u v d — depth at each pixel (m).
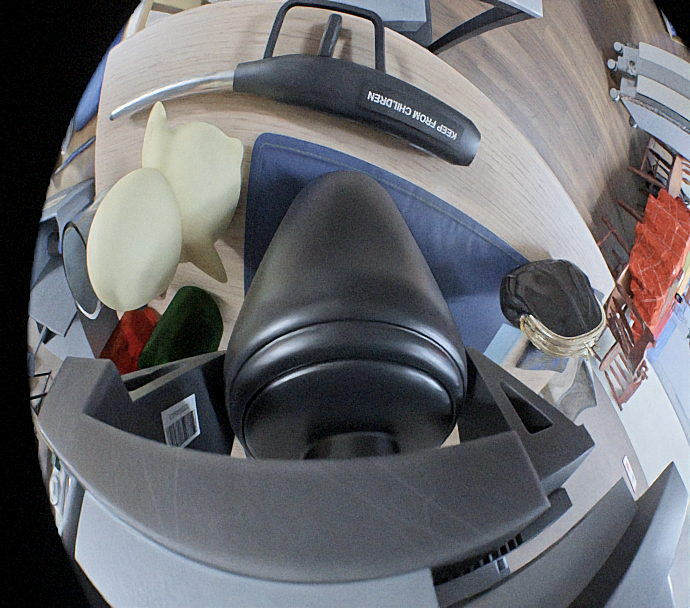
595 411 1.376
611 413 1.639
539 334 0.145
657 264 0.735
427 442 0.062
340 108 0.084
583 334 0.134
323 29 0.064
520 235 0.170
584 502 0.671
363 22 0.066
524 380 0.331
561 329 0.139
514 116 0.760
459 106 0.105
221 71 0.052
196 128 0.052
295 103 0.078
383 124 0.094
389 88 0.081
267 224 0.121
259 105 0.080
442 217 0.147
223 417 0.050
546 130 0.798
